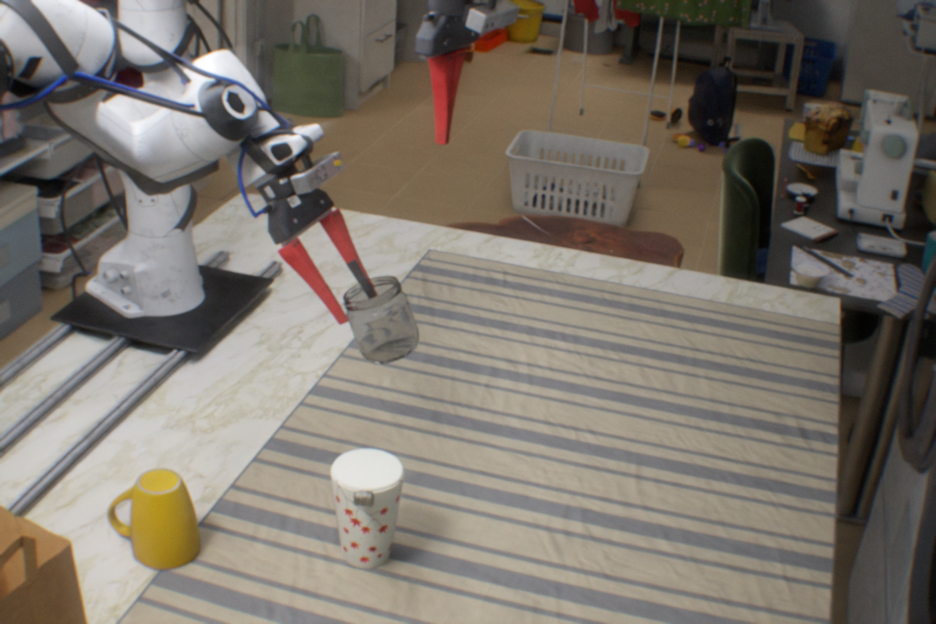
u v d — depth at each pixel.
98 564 1.388
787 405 1.841
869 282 2.739
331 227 1.591
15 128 3.289
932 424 1.945
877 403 2.882
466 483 1.603
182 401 1.747
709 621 1.366
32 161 3.759
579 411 1.792
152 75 1.829
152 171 1.434
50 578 0.952
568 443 1.709
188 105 1.362
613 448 1.703
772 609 1.388
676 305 2.149
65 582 0.972
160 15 1.721
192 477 1.572
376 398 1.791
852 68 6.754
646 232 3.548
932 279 2.248
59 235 4.154
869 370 2.870
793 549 1.500
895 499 2.367
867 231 3.046
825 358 1.994
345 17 5.859
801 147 3.669
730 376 1.918
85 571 1.373
